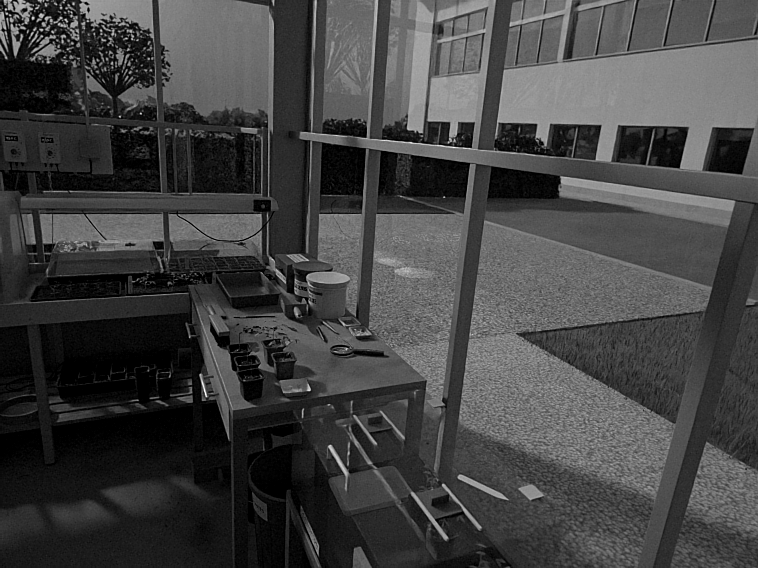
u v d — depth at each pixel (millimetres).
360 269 2256
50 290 2396
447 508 1044
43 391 2339
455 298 1590
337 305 2092
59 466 2446
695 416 917
